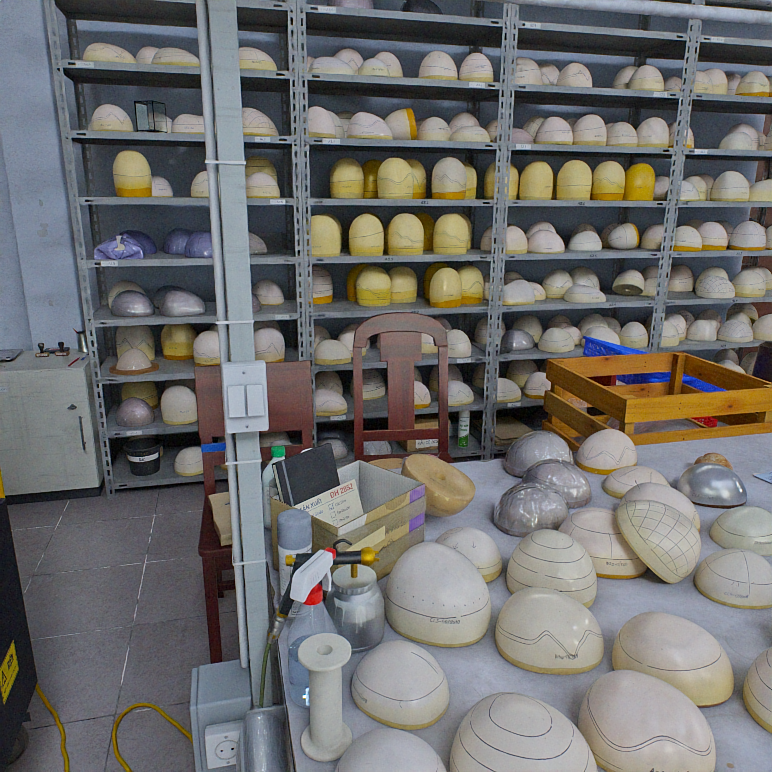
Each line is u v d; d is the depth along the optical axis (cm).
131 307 308.1
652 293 388.1
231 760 120.0
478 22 306.1
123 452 362.4
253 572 121.6
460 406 359.5
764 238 378.6
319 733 93.3
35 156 314.0
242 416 107.9
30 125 310.0
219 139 99.8
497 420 405.0
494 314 349.0
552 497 155.1
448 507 148.0
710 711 102.6
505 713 87.2
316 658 90.1
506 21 308.7
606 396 241.1
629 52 373.2
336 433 376.1
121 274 349.2
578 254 351.8
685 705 92.1
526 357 361.3
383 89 339.5
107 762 175.9
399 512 137.1
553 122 330.3
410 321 261.4
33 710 193.2
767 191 370.9
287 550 119.9
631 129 342.9
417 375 380.2
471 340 393.5
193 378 349.5
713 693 102.5
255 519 118.7
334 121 317.5
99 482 323.6
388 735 86.8
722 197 366.9
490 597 131.1
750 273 387.5
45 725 187.8
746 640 119.0
